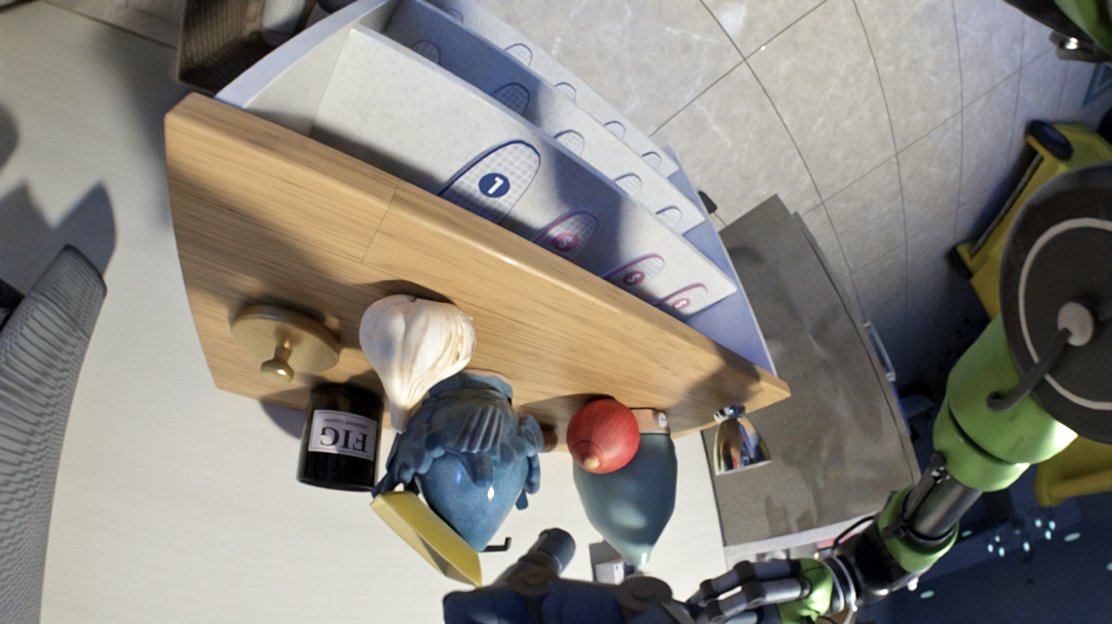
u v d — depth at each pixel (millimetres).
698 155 814
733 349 533
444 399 244
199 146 88
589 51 586
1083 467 425
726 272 581
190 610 156
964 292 1604
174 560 170
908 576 192
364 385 283
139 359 217
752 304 904
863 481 563
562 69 533
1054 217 51
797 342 779
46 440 86
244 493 254
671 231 437
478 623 80
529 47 494
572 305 210
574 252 436
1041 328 64
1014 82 444
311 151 117
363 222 139
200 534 202
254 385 271
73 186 175
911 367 3000
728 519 766
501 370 277
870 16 453
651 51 589
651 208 614
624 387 335
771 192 922
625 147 504
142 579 136
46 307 93
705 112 710
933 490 163
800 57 573
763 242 922
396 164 310
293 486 295
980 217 983
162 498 188
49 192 147
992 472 107
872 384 612
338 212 132
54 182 153
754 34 543
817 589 214
